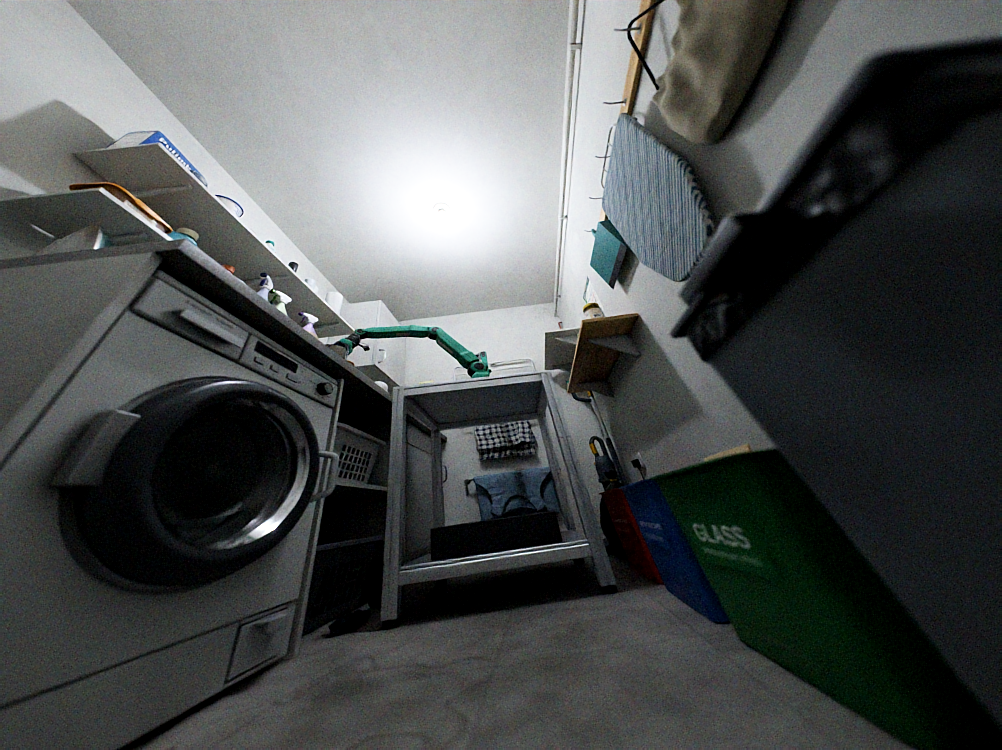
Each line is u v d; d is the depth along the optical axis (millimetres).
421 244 2138
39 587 366
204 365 622
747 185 604
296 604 729
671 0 691
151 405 493
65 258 570
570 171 1626
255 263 1416
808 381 263
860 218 199
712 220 654
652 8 706
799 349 263
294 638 693
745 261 291
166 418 494
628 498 887
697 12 550
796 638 361
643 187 854
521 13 1209
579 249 1768
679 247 759
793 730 299
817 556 327
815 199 219
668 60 741
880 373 211
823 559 325
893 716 273
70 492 413
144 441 459
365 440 1311
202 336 624
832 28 421
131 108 1184
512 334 2724
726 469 407
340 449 1141
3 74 862
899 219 182
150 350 534
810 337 251
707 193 711
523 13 1210
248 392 654
